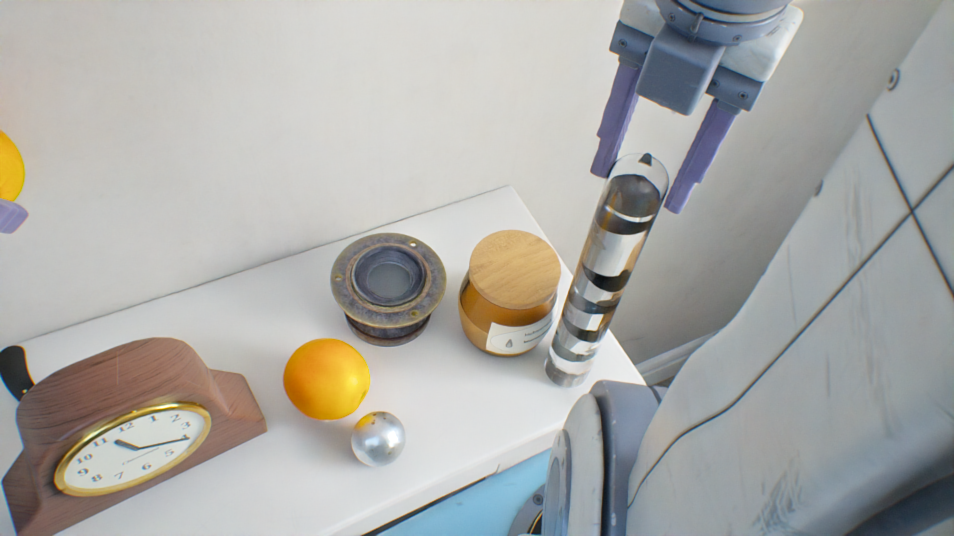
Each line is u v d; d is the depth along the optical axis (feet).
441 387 2.385
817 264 0.626
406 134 2.431
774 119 3.423
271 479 2.189
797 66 3.183
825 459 0.577
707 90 1.453
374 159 2.451
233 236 2.428
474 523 1.481
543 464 1.556
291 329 2.450
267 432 2.261
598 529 1.022
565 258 3.515
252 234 2.459
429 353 2.446
